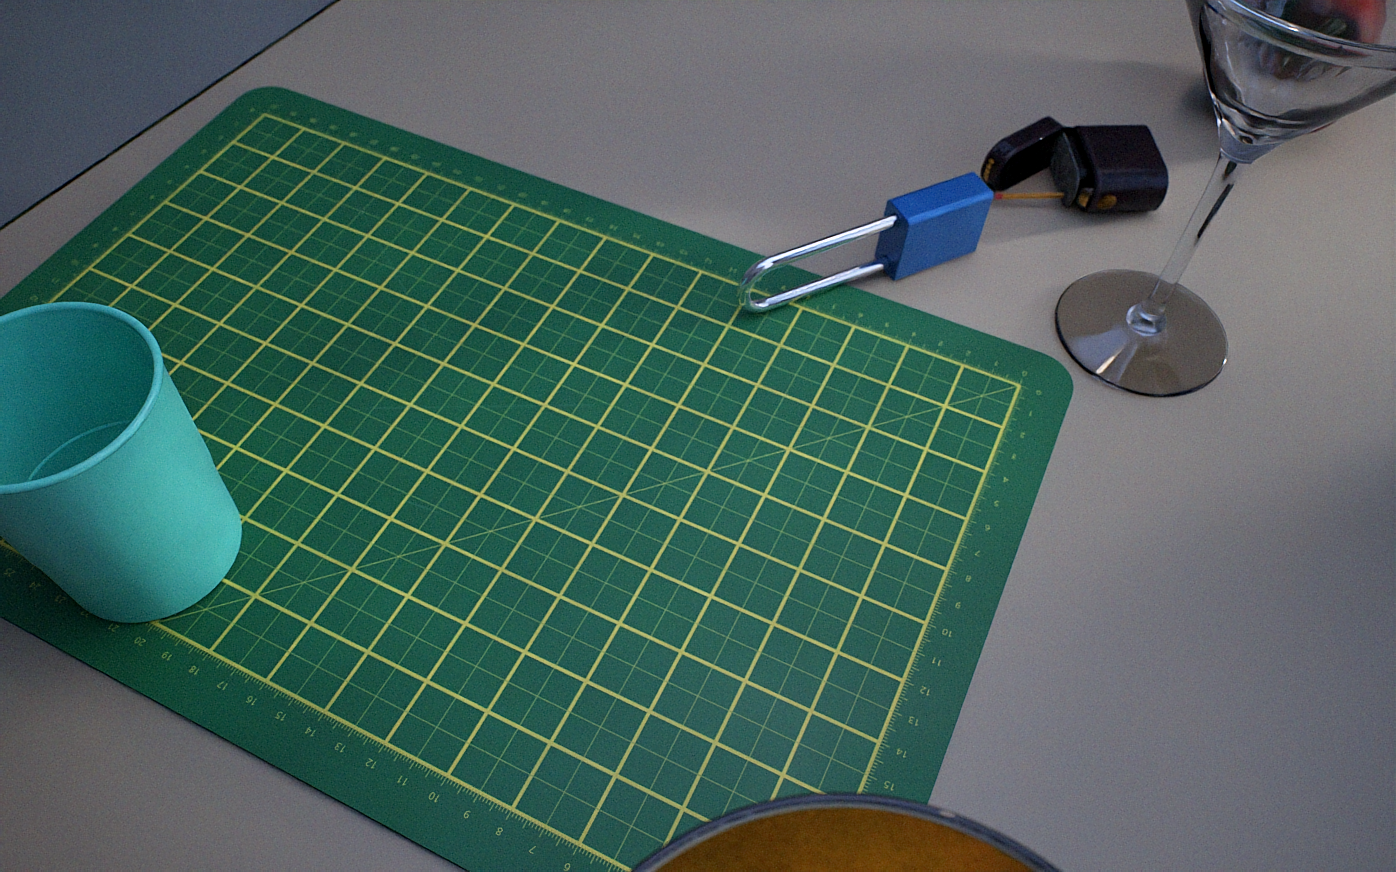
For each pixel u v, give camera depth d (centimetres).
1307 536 42.4
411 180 53.7
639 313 48.6
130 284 49.3
